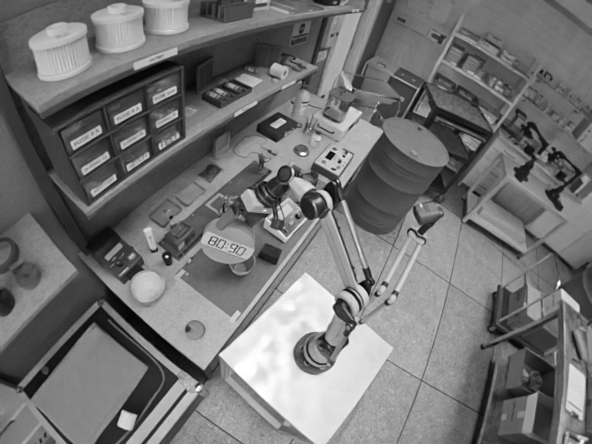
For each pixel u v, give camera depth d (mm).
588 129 2146
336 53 2945
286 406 889
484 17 2336
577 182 2364
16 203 658
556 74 2214
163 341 1564
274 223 662
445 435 1613
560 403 985
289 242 1243
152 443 862
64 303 1066
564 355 1158
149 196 1221
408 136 2057
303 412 886
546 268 2893
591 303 1907
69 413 823
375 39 3000
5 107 456
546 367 1673
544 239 2504
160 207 1204
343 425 1590
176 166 1280
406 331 2067
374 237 2553
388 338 2008
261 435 1477
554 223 2788
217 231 749
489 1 2182
